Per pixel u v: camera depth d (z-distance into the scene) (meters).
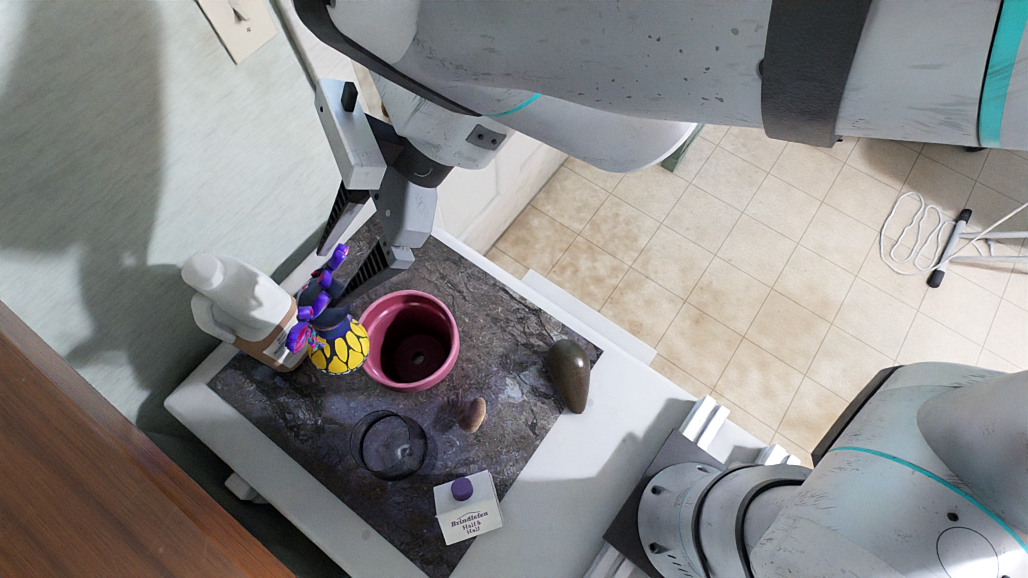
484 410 0.717
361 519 0.705
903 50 0.084
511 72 0.160
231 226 0.750
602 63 0.132
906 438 0.315
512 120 0.243
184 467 0.825
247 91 0.646
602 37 0.124
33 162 0.494
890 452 0.313
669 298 1.759
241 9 0.567
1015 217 1.896
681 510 0.554
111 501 0.112
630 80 0.131
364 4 0.163
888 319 1.735
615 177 1.952
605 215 1.886
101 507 0.111
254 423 0.751
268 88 0.669
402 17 0.170
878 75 0.091
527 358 0.793
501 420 0.756
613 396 0.774
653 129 0.268
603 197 1.917
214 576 0.106
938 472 0.293
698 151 2.003
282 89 0.688
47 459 0.115
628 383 0.781
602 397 0.773
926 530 0.277
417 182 0.402
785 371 1.662
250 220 0.775
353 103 0.354
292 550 0.833
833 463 0.337
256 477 0.725
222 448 0.740
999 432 0.249
